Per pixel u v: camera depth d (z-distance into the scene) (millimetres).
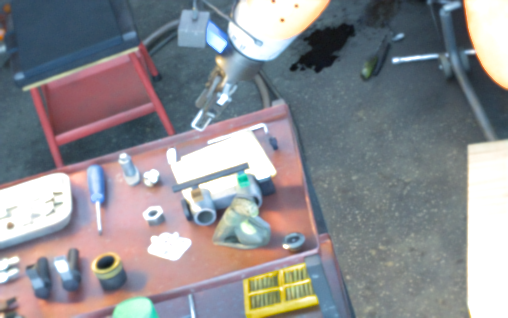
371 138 3559
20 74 3566
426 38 3845
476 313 2029
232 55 2197
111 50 3575
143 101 3802
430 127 3526
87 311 2111
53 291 2171
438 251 3159
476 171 2241
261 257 2099
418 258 3160
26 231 2268
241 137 2343
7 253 2282
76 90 3945
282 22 2120
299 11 2102
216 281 2069
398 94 3675
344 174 3474
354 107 3684
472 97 3468
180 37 2181
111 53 3581
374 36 3924
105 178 2372
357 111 3667
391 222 3283
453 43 3569
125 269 2165
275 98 3818
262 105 3809
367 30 3958
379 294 3103
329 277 2491
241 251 2123
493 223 2133
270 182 2186
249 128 2361
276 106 2368
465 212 3237
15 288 2204
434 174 3377
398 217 3290
